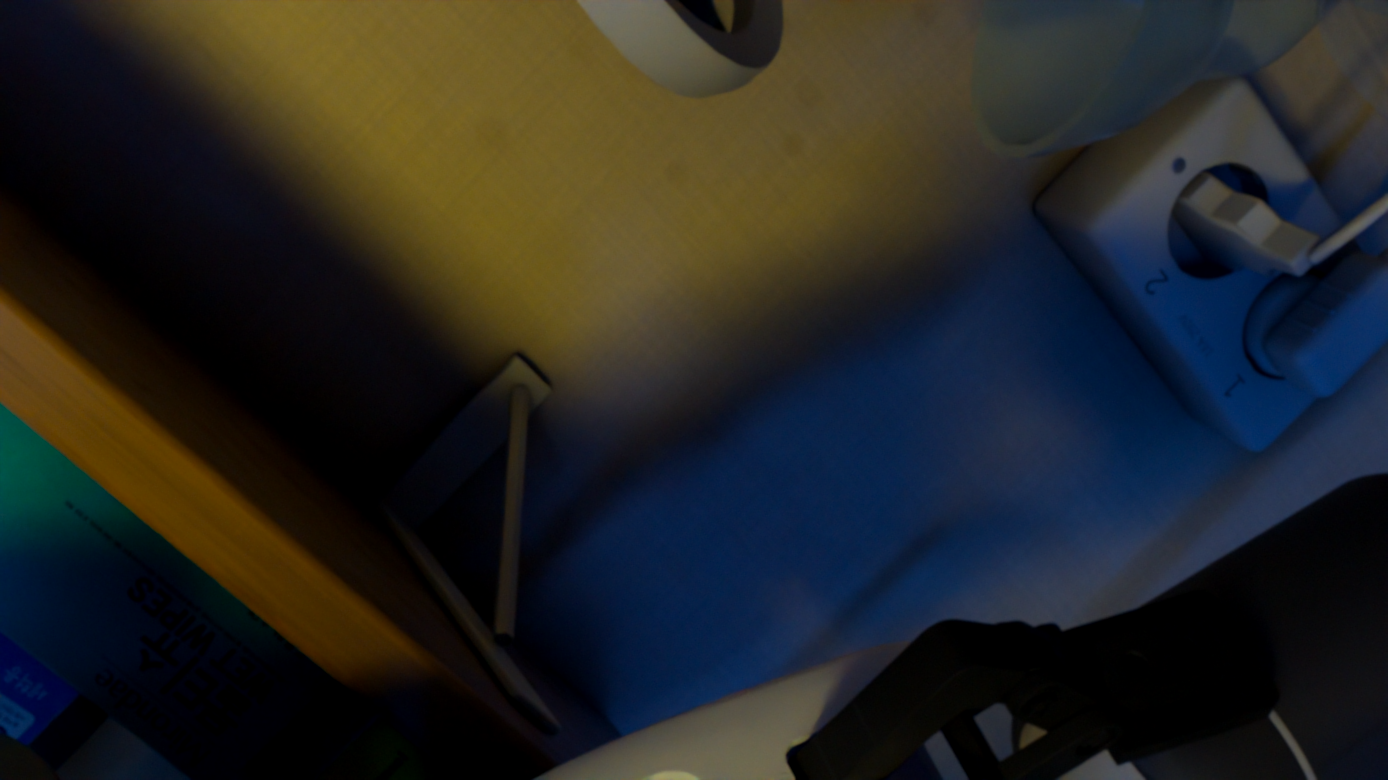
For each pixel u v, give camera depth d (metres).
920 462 0.695
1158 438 0.713
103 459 0.439
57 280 0.496
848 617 0.715
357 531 0.565
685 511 0.682
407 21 0.594
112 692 0.501
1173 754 0.421
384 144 0.608
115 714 0.503
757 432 0.676
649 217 0.636
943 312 0.673
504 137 0.615
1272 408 0.671
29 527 0.479
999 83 0.643
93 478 0.442
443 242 0.625
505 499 0.601
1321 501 0.466
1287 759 0.419
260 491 0.473
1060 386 0.695
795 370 0.670
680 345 0.657
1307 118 0.673
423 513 0.654
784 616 0.708
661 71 0.453
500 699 0.511
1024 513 0.713
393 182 0.614
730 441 0.675
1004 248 0.668
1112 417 0.705
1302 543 0.449
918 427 0.689
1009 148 0.653
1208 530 0.734
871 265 0.660
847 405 0.679
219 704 0.507
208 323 0.619
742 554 0.694
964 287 0.671
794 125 0.634
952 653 0.382
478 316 0.637
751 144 0.633
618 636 0.697
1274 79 0.664
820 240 0.652
